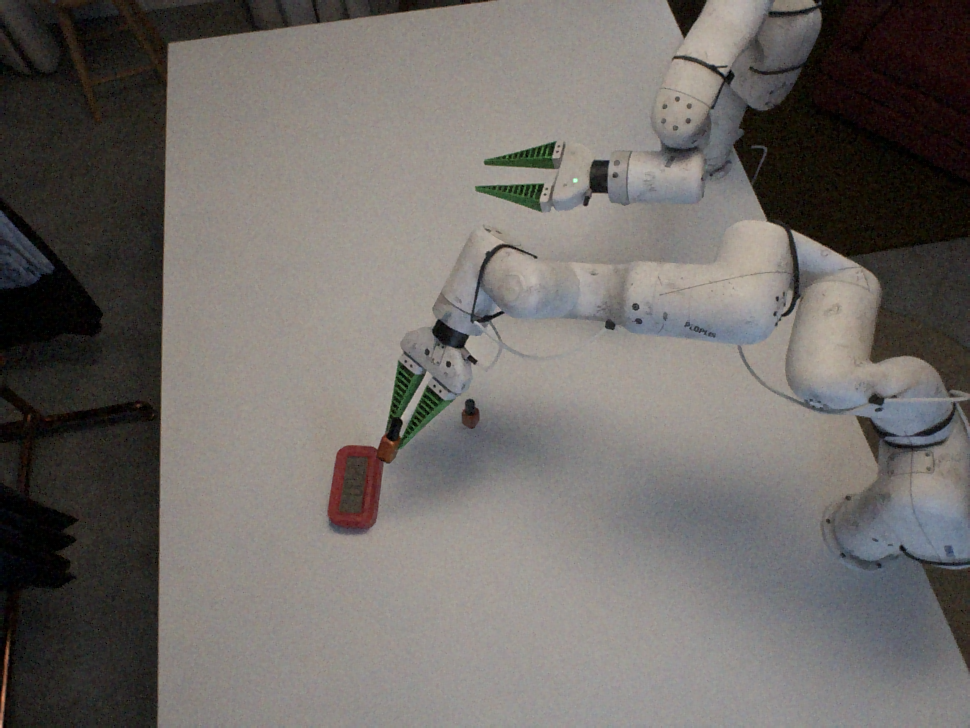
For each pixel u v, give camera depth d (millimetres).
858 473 1279
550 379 1368
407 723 1106
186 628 1171
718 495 1264
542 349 1397
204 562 1219
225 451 1308
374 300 1450
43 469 2074
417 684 1131
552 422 1328
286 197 1571
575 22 1816
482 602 1186
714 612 1176
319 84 1725
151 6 2956
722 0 1042
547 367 1379
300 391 1361
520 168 1602
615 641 1157
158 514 2012
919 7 2327
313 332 1418
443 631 1166
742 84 1331
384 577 1205
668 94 1039
